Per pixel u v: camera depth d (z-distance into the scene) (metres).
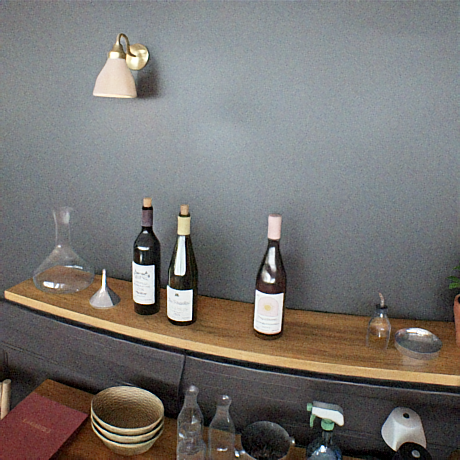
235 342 0.822
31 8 1.255
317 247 0.993
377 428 0.928
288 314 0.964
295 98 1.019
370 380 0.936
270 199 1.028
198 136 1.084
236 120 1.058
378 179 0.959
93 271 1.165
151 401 1.006
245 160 1.048
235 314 0.958
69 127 1.197
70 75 1.201
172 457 0.900
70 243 1.189
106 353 1.136
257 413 1.017
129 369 1.127
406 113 0.946
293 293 1.004
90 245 1.168
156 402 0.995
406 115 0.946
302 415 0.984
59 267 1.172
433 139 0.926
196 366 1.042
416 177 0.934
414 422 0.774
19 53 1.262
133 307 0.960
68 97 1.200
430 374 0.686
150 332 0.846
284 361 0.764
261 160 1.037
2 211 1.269
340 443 0.952
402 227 0.939
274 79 1.034
